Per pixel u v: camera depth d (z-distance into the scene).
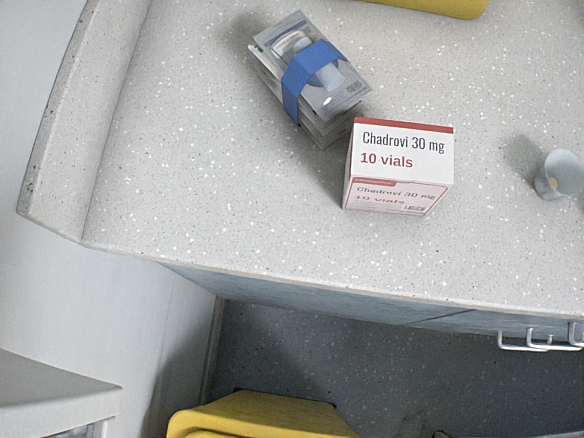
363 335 1.282
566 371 1.219
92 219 0.451
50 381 0.149
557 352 1.235
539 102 0.461
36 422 0.113
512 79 0.468
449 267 0.425
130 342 0.655
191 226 0.445
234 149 0.461
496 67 0.472
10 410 0.100
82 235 0.448
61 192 0.396
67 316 0.463
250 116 0.469
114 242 0.445
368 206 0.423
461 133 0.456
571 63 0.472
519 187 0.440
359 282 0.426
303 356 1.276
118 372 0.618
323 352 1.276
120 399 0.177
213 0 0.506
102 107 0.447
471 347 1.258
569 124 0.454
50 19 0.350
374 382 1.250
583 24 0.486
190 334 1.007
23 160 0.355
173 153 0.463
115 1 0.425
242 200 0.449
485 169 0.446
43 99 0.368
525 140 0.451
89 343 0.521
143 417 0.742
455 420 1.210
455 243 0.430
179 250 0.440
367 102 0.426
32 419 0.111
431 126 0.357
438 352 1.260
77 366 0.493
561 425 1.178
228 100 0.474
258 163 0.457
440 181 0.346
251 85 0.477
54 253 0.425
